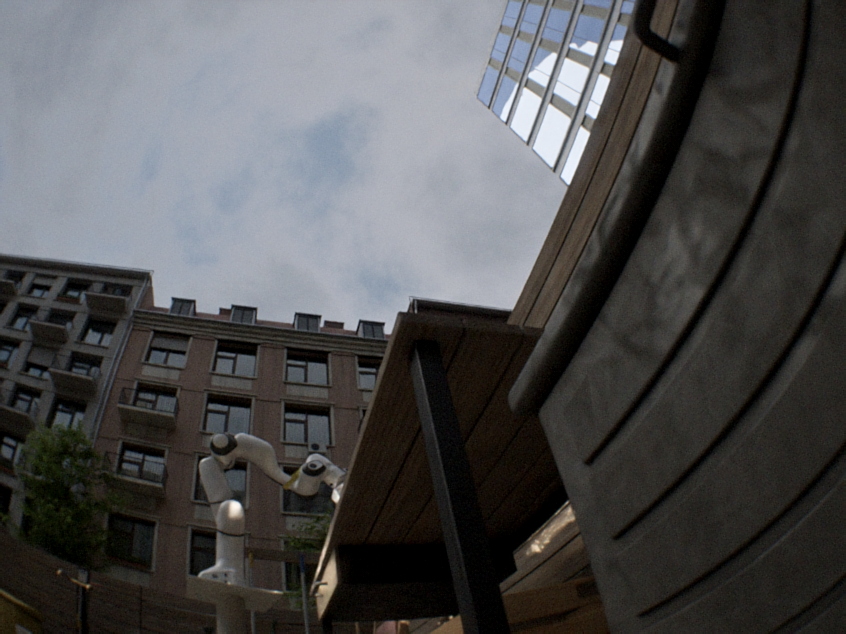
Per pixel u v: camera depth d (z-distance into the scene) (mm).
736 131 219
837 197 139
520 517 1287
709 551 203
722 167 237
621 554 284
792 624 105
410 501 1103
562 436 404
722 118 231
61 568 2178
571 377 406
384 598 1288
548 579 1426
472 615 417
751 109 202
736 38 202
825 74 124
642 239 329
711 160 247
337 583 1140
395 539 1255
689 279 270
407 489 1060
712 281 249
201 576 1324
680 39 248
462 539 493
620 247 350
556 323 416
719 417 228
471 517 521
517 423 948
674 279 285
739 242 229
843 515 105
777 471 170
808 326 169
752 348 209
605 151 1455
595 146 1513
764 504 172
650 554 255
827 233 151
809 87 146
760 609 137
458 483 557
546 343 429
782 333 186
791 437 166
